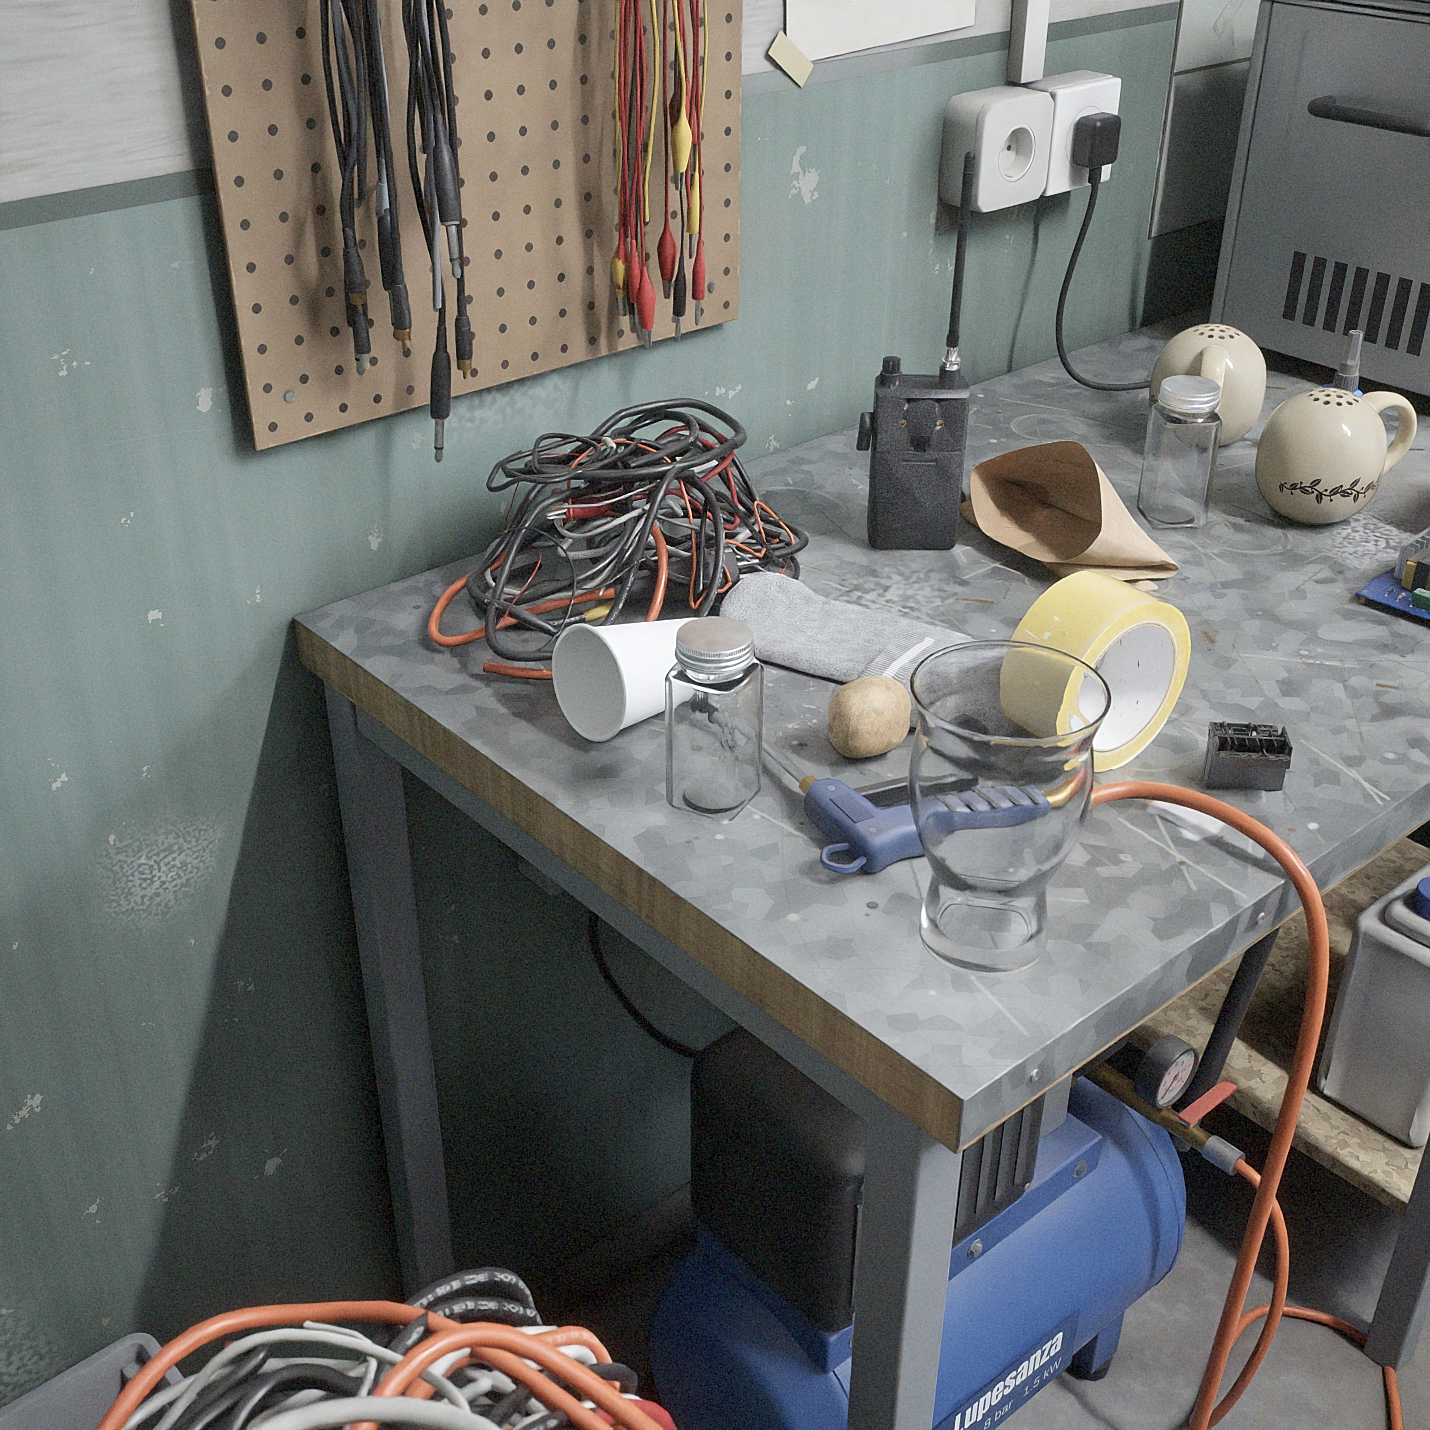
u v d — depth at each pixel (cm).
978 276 146.7
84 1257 124.7
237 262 100.0
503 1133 150.6
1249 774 95.9
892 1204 84.4
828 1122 118.5
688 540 117.5
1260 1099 170.2
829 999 81.0
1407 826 97.7
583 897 99.1
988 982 82.1
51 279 94.9
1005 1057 77.7
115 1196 124.3
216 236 100.2
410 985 128.8
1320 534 125.3
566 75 109.7
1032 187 140.1
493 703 104.4
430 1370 52.3
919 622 111.6
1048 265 152.4
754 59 121.4
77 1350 127.8
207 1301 134.8
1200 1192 182.0
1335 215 145.0
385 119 96.6
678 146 112.3
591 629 97.9
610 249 117.6
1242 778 96.0
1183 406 120.5
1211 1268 173.2
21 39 89.0
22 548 100.0
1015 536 122.1
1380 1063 162.9
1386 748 100.2
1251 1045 176.9
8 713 103.6
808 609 112.9
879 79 129.9
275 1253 137.7
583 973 149.1
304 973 127.7
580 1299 168.4
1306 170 145.6
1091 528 122.8
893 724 96.9
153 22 93.1
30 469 98.4
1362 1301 169.8
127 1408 56.1
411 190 105.7
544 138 110.5
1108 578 96.2
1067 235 152.5
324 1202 139.1
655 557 114.2
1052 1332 138.8
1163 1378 162.0
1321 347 150.2
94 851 111.5
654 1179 168.9
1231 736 95.5
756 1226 124.9
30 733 105.1
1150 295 164.5
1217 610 115.0
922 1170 82.1
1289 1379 161.9
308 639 113.3
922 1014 80.1
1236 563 121.1
